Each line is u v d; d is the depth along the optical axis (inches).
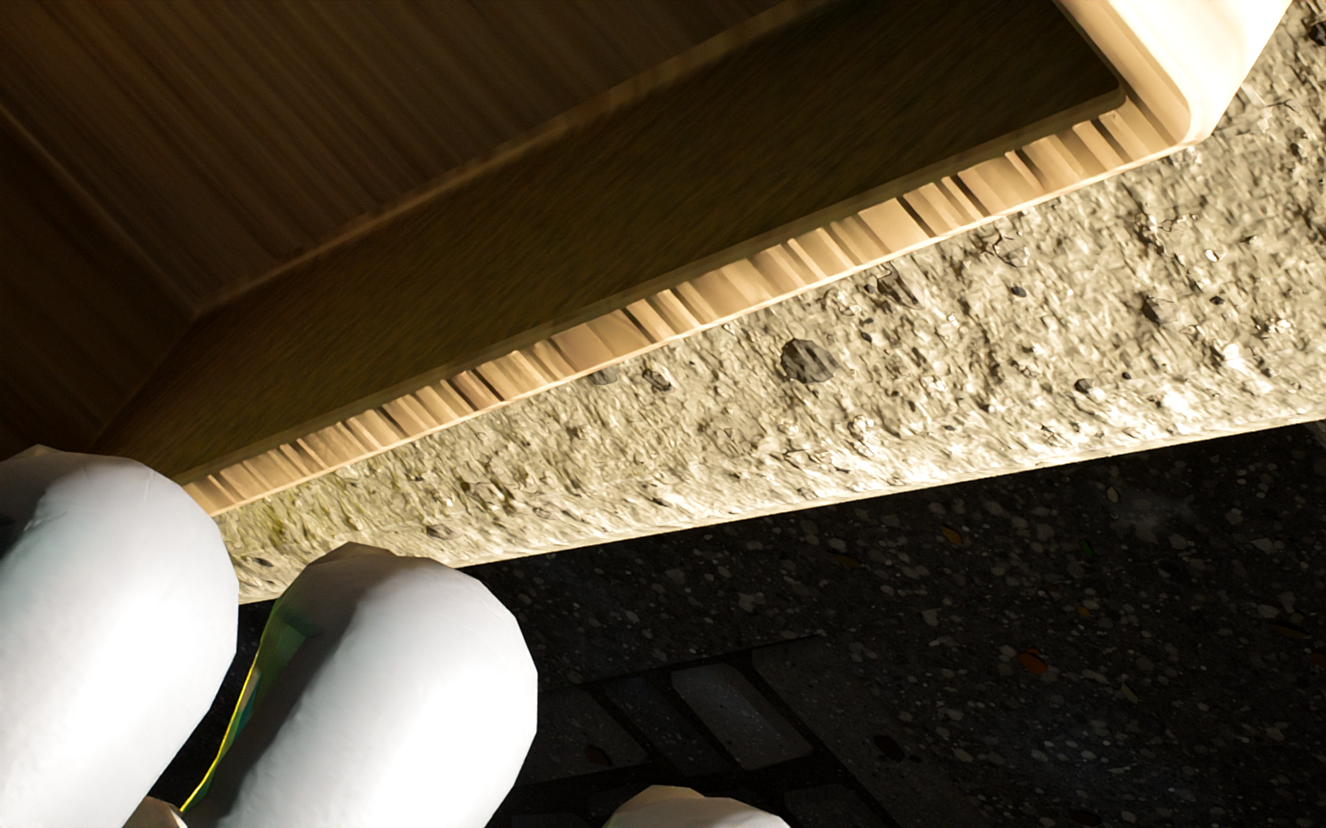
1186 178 10.97
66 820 3.38
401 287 12.37
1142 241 11.34
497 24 12.08
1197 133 8.16
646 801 4.11
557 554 76.49
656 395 13.74
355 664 3.76
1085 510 63.88
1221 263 11.19
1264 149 10.66
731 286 9.71
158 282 14.81
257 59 13.12
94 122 14.18
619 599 76.48
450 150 12.86
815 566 70.76
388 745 3.74
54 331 14.45
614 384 13.85
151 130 13.97
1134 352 11.81
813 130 9.94
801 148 9.89
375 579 3.84
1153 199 11.14
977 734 72.32
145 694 3.39
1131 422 12.26
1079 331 11.90
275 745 3.75
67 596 3.35
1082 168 8.47
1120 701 68.23
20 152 14.52
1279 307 11.20
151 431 13.74
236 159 13.77
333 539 16.34
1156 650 66.12
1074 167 8.49
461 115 12.64
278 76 13.13
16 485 3.44
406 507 15.66
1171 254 11.30
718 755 80.21
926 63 9.62
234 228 14.20
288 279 14.08
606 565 75.63
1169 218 11.17
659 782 83.06
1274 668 64.36
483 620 3.84
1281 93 10.42
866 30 10.38
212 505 12.67
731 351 13.20
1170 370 11.78
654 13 11.54
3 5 13.87
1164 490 62.01
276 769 3.74
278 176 13.69
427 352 11.31
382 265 12.91
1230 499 61.11
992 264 11.88
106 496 3.42
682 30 11.52
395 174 13.20
